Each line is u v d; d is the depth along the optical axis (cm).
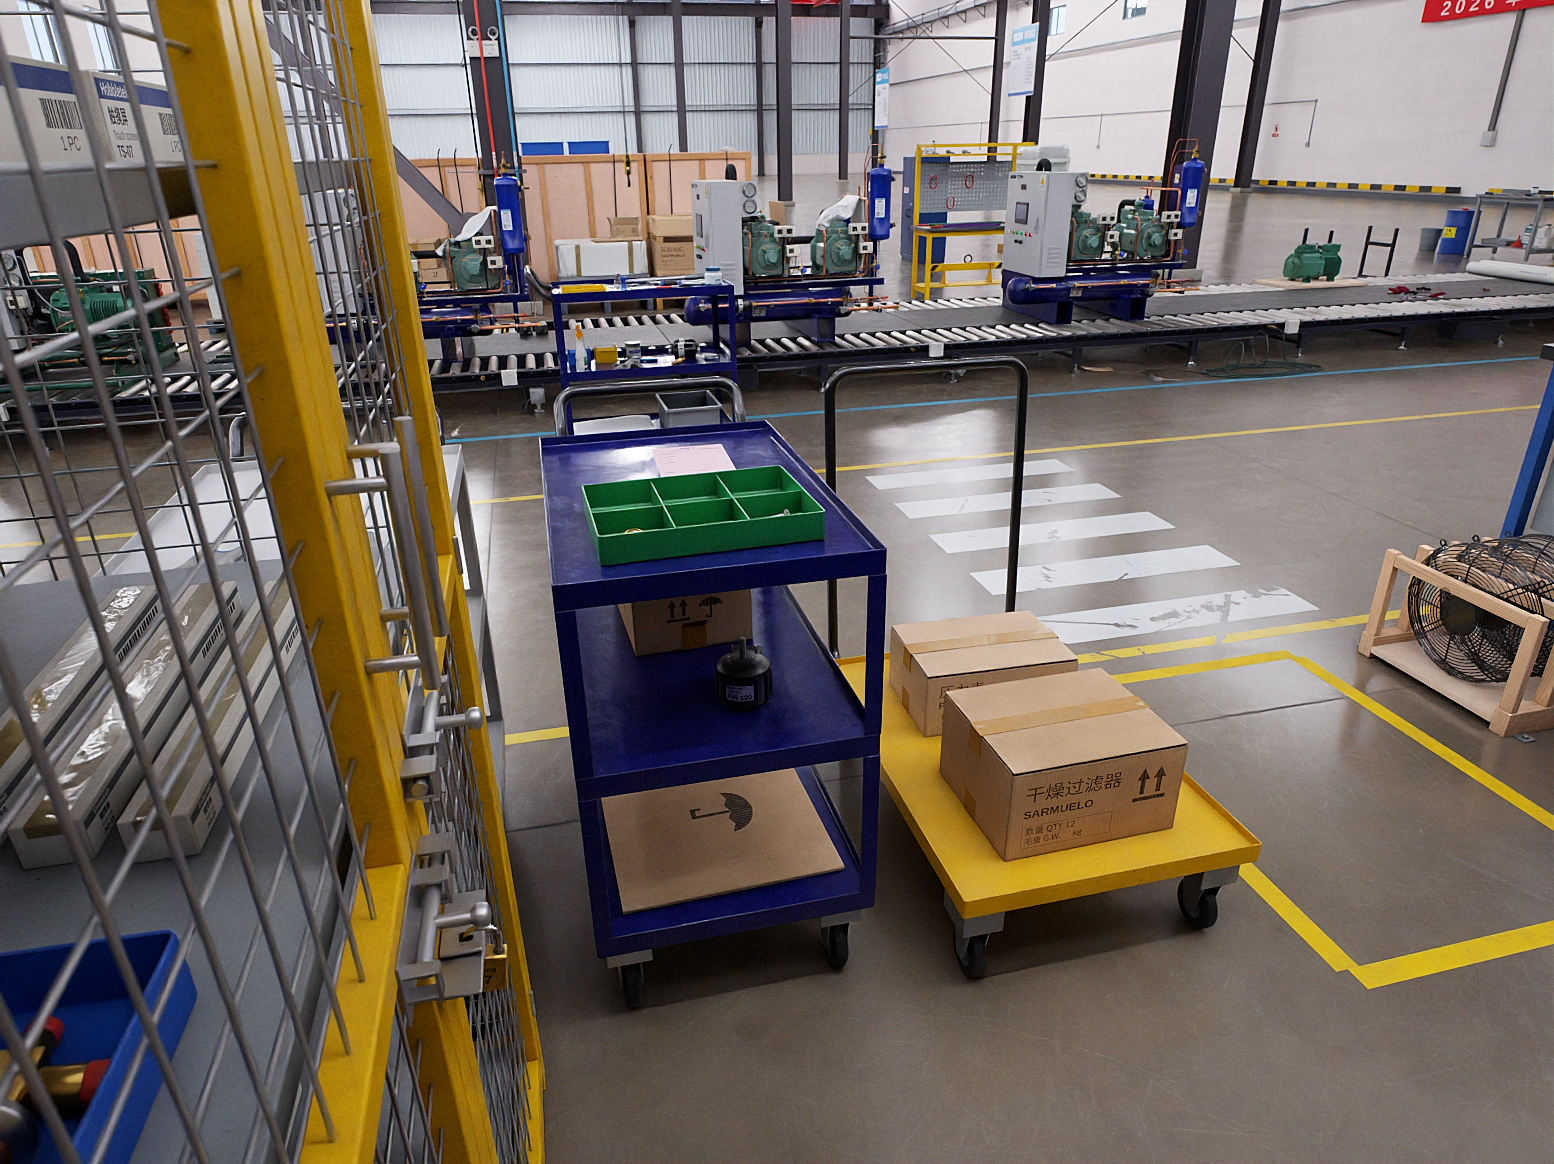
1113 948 188.5
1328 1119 154.4
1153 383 630.4
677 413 468.0
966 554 371.9
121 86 79.7
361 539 64.9
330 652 59.2
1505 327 729.3
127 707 31.1
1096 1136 152.7
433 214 1007.2
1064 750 177.1
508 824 227.0
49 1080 47.6
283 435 53.6
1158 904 199.2
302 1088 100.4
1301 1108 156.2
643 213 1052.9
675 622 189.2
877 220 630.4
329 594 57.8
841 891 175.9
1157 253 693.9
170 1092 31.2
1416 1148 149.5
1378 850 212.8
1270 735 255.0
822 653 189.6
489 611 333.3
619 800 200.7
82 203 39.3
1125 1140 151.9
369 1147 49.0
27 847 65.5
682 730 165.3
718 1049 169.0
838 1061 166.3
